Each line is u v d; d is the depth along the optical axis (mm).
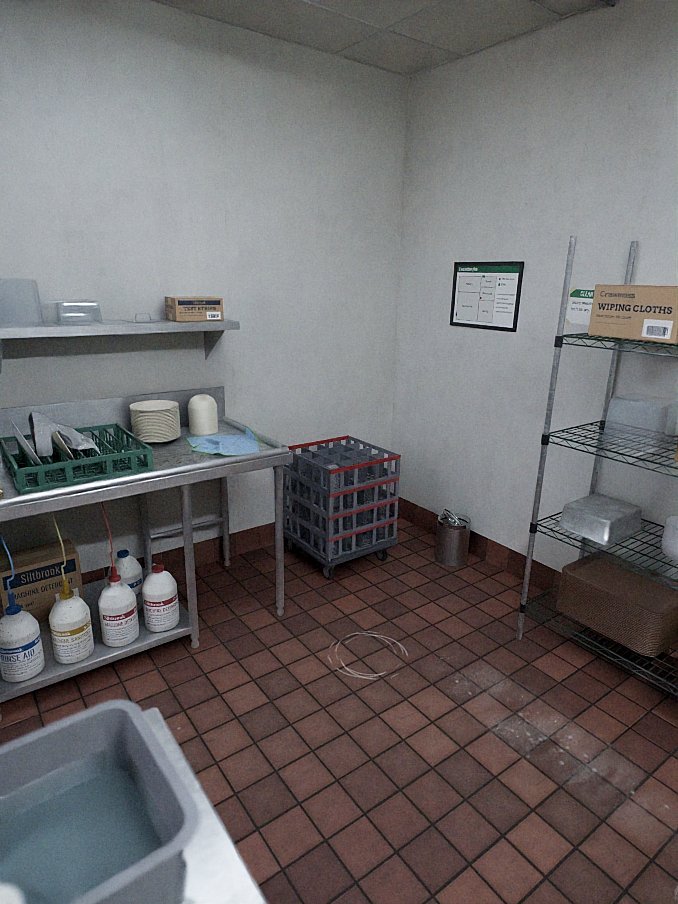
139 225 2711
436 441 3701
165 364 2955
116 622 2407
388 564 3441
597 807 1896
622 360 2631
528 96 2797
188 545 2475
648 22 2329
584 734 2195
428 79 3276
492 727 2219
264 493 3534
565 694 2402
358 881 1650
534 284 2935
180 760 945
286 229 3166
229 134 2852
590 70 2541
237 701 2319
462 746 2126
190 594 2549
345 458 3260
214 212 2905
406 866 1694
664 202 2384
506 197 2986
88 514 2919
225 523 3295
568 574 2539
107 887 626
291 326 3343
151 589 2495
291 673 2490
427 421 3738
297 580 3239
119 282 2722
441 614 2945
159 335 2899
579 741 2161
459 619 2906
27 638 2204
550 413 2412
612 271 2603
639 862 1725
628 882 1667
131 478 2224
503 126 2934
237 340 3161
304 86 3019
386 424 4002
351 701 2332
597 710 2319
